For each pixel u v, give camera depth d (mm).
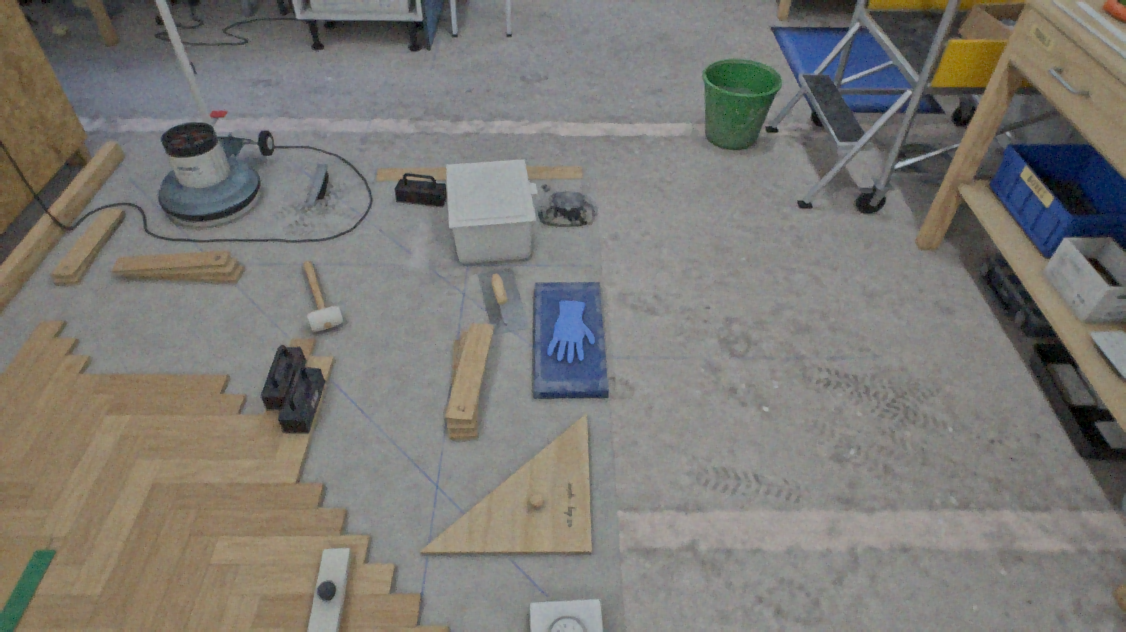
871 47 3596
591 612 1483
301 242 2430
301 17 3372
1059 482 1806
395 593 1573
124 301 2212
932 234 2413
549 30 3687
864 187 2545
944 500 1764
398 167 2763
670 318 2202
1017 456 1860
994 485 1797
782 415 1943
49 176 2497
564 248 2430
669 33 3685
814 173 2785
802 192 2693
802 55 3518
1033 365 2058
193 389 1951
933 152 2429
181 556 1610
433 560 1629
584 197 2550
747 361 2081
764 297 2276
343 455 1825
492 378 2015
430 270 2338
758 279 2337
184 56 2351
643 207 2609
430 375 2020
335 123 2994
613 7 3914
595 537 1676
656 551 1656
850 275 2359
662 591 1589
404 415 1919
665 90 3247
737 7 3942
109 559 1602
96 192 2614
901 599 1585
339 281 2293
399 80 3274
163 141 2359
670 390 1999
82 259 2304
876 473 1816
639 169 2785
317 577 1581
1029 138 2759
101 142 2861
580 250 2423
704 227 2530
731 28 3742
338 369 2030
